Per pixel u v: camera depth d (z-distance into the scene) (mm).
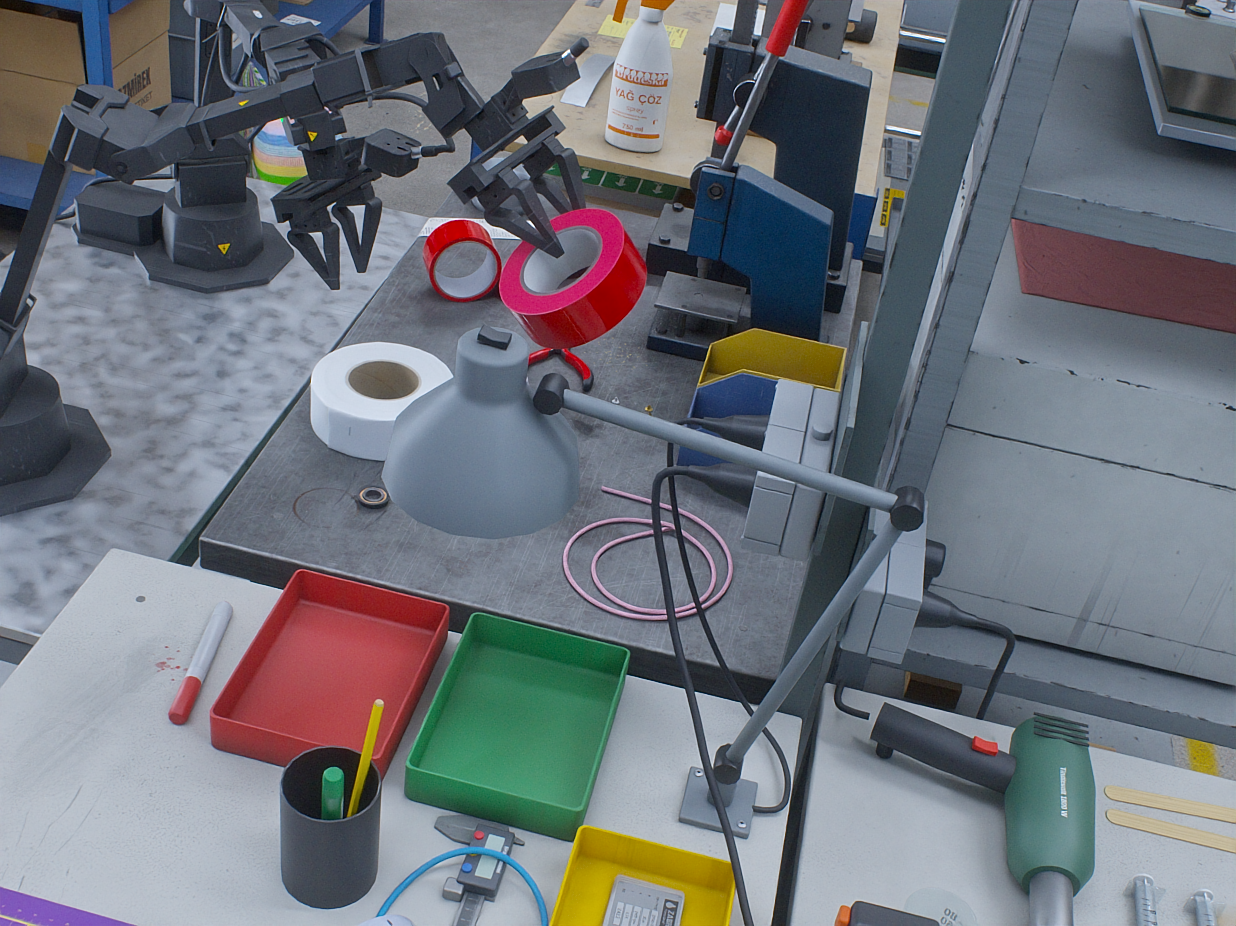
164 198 1950
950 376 1289
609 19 2623
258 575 1447
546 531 1509
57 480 1567
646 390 1746
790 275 1751
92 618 1330
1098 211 1179
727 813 1223
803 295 1762
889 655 1234
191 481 1607
